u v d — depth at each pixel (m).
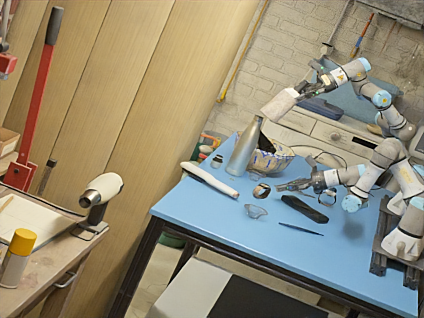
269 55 5.221
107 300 3.283
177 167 3.346
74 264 2.604
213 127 5.384
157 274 4.531
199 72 3.026
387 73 5.120
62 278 2.537
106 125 3.130
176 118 3.077
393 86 5.030
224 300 3.221
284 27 5.167
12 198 2.594
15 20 3.104
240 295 3.308
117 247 3.227
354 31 5.104
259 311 3.235
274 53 5.212
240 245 2.820
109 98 3.105
